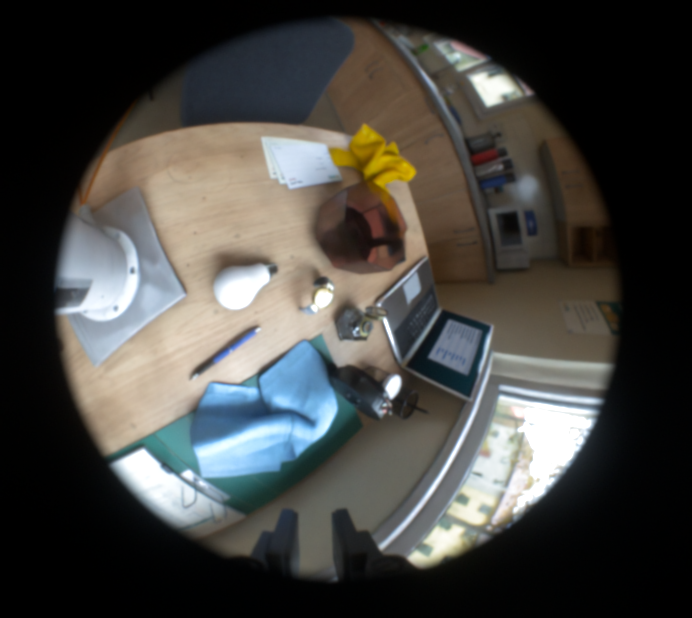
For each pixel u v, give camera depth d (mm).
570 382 263
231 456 218
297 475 297
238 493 211
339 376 286
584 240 549
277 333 290
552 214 738
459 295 1005
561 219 629
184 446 174
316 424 255
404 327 491
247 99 251
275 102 303
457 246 1084
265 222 272
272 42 118
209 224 217
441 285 1274
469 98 718
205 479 180
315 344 332
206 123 254
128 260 134
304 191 313
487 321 661
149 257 158
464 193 884
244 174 241
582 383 222
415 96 714
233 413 232
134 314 146
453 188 921
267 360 278
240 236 248
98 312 106
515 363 432
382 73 716
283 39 118
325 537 172
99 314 107
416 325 533
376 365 445
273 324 285
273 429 230
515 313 606
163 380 174
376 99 894
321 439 339
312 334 331
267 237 275
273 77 218
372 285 429
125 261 128
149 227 153
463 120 890
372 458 344
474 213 896
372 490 263
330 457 357
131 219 134
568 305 432
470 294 958
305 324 322
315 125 1116
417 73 566
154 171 149
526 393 355
